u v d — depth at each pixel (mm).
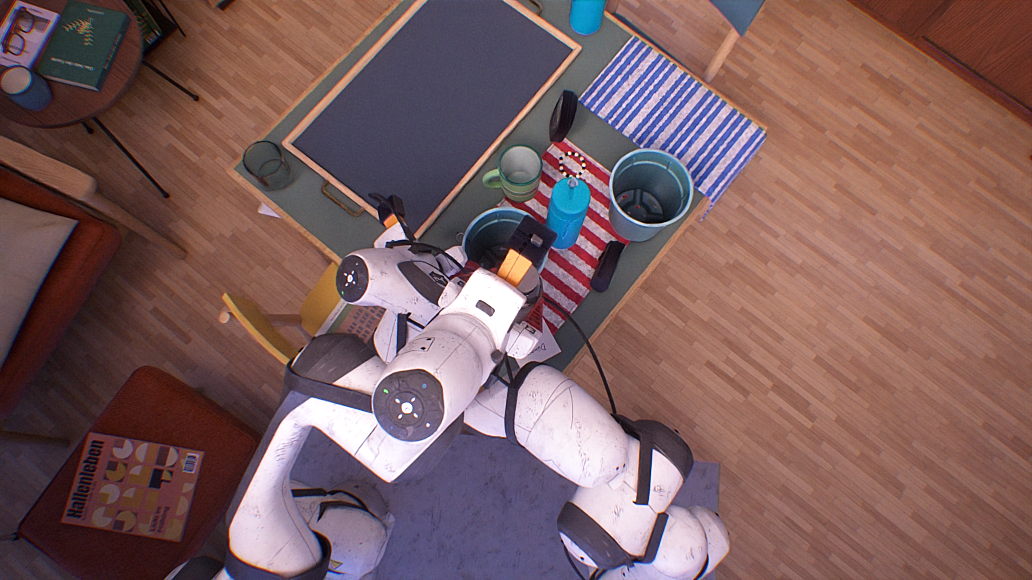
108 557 1668
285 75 2402
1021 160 2402
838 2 2532
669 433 977
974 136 2419
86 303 2196
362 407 713
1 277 1684
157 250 2243
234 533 765
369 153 1561
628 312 2237
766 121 2411
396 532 1553
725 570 2060
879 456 2151
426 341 697
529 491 1582
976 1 2071
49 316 1782
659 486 949
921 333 2247
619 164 1401
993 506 2125
